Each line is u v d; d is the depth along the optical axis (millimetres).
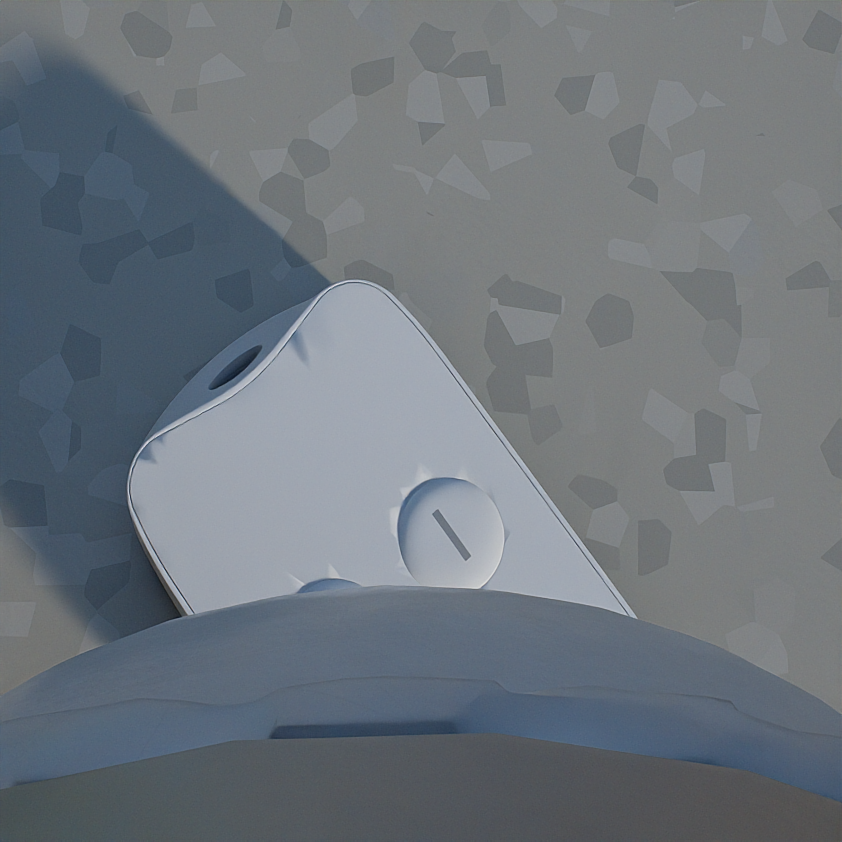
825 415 179
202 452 164
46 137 186
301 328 167
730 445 178
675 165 186
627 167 186
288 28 190
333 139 186
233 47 189
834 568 174
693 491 176
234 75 188
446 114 188
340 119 187
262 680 81
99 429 177
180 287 181
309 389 166
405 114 187
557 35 191
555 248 183
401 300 181
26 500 174
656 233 184
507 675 81
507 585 161
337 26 190
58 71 188
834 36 191
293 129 187
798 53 191
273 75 188
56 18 190
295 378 166
